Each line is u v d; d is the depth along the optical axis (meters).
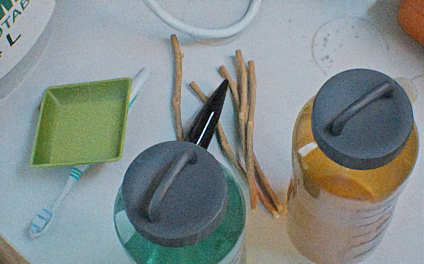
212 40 0.813
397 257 0.714
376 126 0.538
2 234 0.740
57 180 0.758
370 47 0.802
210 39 0.813
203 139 0.743
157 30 0.821
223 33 0.799
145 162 0.535
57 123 0.775
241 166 0.751
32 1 0.727
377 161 0.533
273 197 0.737
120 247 0.729
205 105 0.758
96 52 0.813
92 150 0.747
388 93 0.539
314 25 0.815
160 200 0.503
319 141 0.543
